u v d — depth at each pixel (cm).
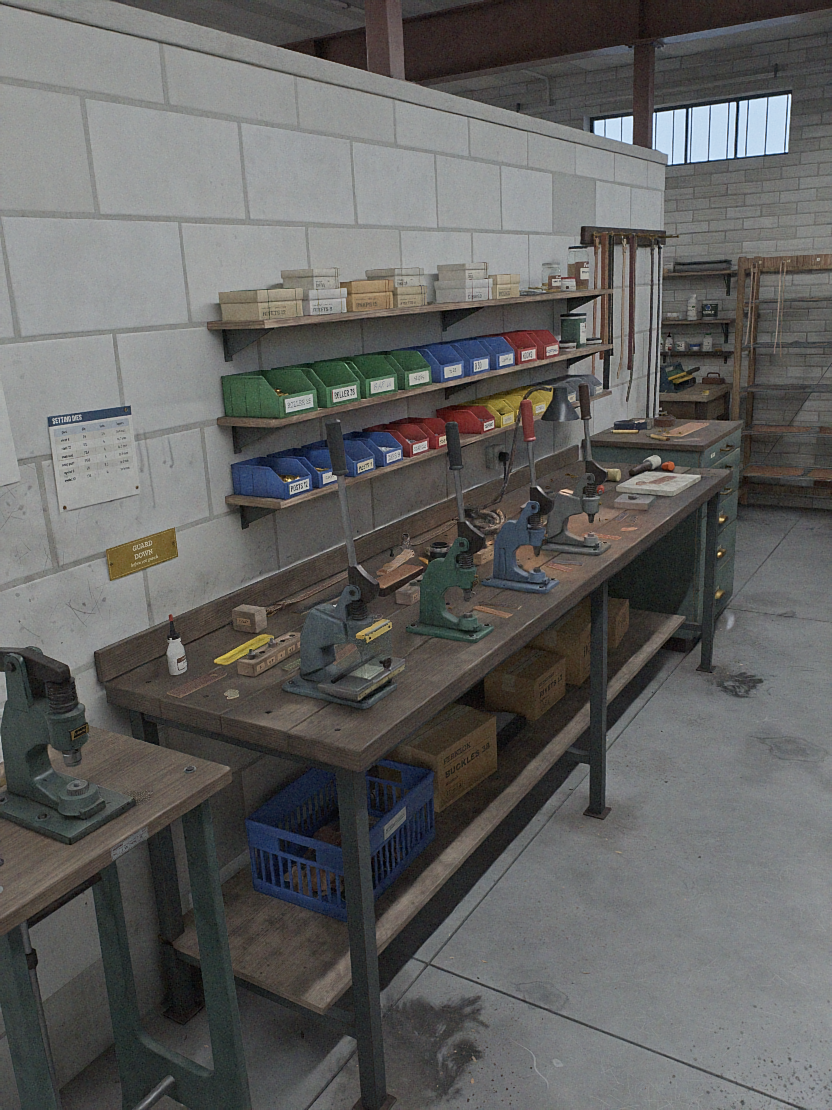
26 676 136.8
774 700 370.5
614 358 443.0
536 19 473.5
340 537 270.9
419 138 283.0
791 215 616.3
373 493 282.9
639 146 437.1
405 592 238.3
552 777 321.7
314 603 242.5
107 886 173.4
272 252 233.1
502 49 486.4
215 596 229.0
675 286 666.4
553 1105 194.7
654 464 382.7
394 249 278.2
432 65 508.5
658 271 466.5
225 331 221.2
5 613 180.1
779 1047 206.4
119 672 203.1
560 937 243.9
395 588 249.6
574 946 240.4
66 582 191.4
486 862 276.7
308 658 190.3
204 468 221.4
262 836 226.5
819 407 637.6
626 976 229.3
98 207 188.2
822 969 228.5
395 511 294.4
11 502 178.7
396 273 256.6
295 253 240.5
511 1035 213.2
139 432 203.2
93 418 192.2
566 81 669.0
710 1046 207.6
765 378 651.0
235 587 234.8
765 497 672.0
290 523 250.8
